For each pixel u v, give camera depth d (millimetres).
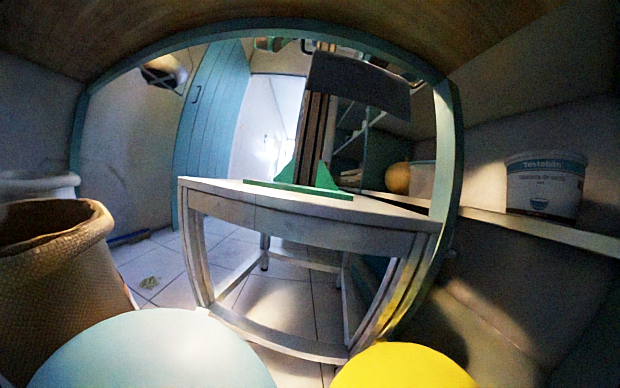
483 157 259
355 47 160
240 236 894
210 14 97
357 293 500
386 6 83
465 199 334
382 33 136
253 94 1745
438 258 178
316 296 472
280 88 2486
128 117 298
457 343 117
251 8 106
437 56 132
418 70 161
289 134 5747
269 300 413
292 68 1333
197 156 835
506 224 81
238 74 1043
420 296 187
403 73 364
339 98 1402
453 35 75
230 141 1343
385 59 168
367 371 77
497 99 131
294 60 1317
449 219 169
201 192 173
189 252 191
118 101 215
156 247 453
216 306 227
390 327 131
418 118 408
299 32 143
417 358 77
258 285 479
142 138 421
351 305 308
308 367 189
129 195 391
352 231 136
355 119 1141
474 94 172
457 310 214
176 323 75
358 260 593
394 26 114
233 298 375
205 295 215
